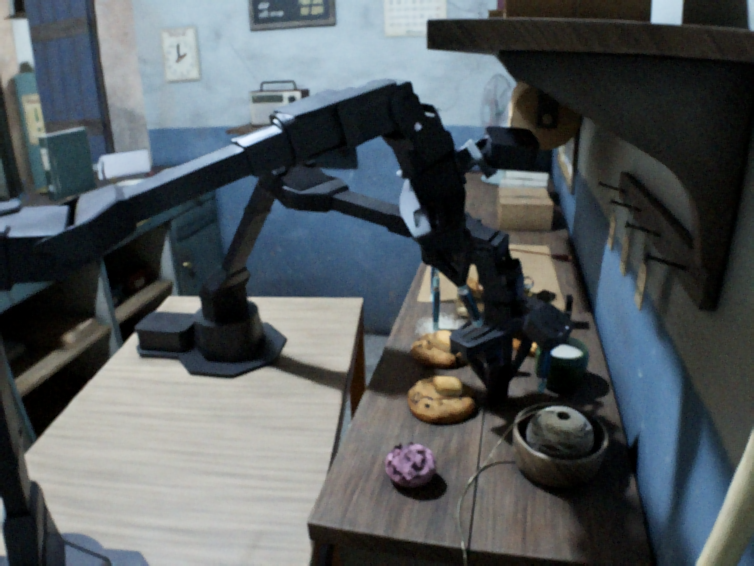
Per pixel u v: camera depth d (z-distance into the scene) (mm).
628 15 417
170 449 761
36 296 2034
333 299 1236
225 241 2713
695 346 471
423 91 2202
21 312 2097
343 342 1051
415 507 587
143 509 649
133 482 695
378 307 2652
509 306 664
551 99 835
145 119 2560
